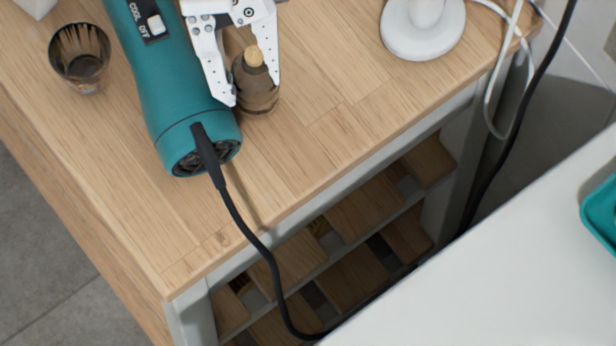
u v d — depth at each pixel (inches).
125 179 57.13
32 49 58.44
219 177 54.37
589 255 54.47
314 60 58.40
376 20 58.84
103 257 82.57
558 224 54.76
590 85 59.34
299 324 81.71
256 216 56.80
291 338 81.51
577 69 59.45
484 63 58.45
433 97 58.06
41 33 58.61
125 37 56.66
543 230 54.70
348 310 82.39
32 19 58.75
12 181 90.03
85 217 70.49
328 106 57.93
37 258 88.84
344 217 70.54
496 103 66.52
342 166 57.35
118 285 82.18
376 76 58.25
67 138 57.53
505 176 73.97
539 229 54.70
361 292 82.18
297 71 58.28
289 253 70.08
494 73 59.71
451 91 58.33
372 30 58.74
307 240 70.25
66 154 57.37
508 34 56.47
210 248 56.47
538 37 60.71
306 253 70.09
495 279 54.22
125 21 56.61
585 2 55.38
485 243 54.56
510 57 61.97
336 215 70.56
